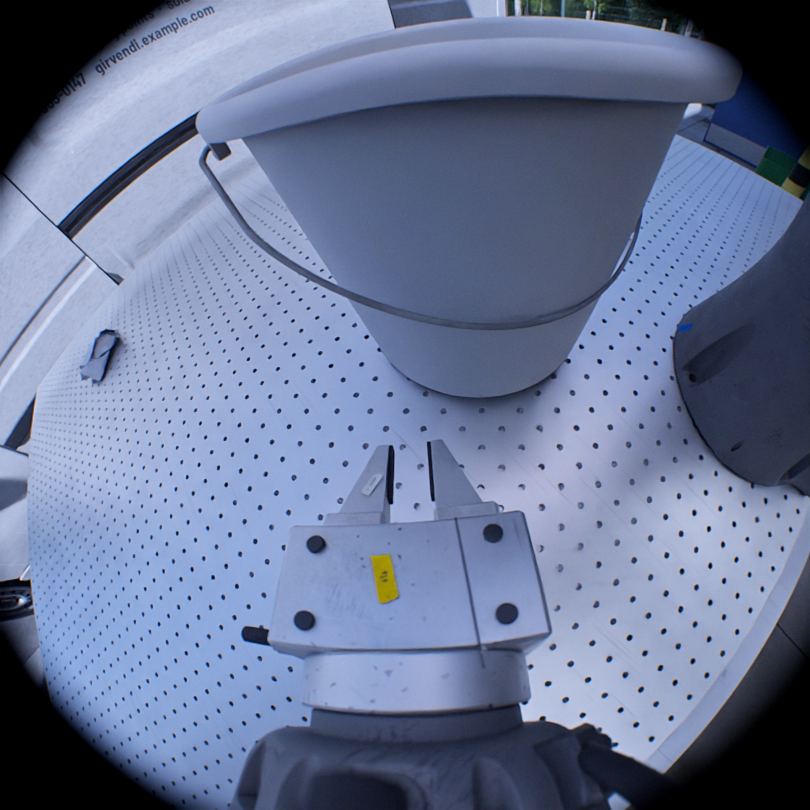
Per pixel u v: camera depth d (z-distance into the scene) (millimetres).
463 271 142
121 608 267
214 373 388
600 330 316
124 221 606
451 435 299
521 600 73
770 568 173
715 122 1763
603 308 326
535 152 81
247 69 528
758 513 199
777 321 149
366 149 88
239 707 208
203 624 252
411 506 278
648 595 203
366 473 146
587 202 103
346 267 172
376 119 75
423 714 51
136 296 563
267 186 630
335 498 292
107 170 480
